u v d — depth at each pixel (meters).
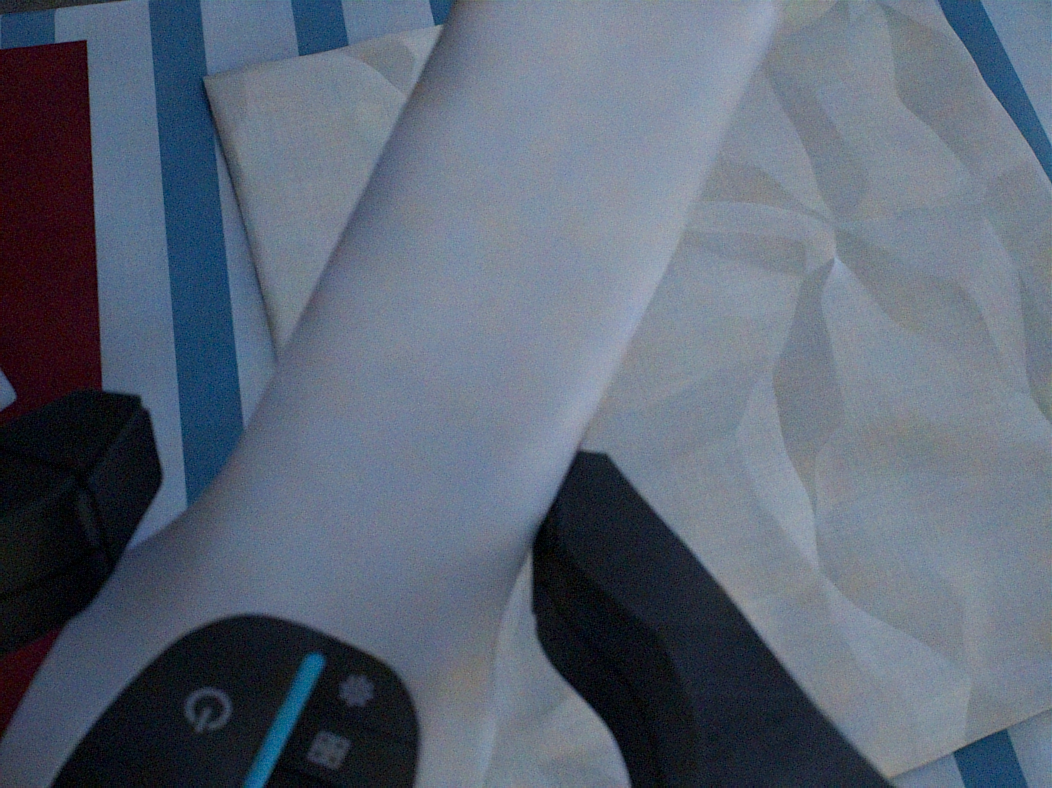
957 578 0.210
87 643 0.092
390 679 0.092
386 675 0.092
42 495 0.083
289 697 0.091
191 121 0.240
